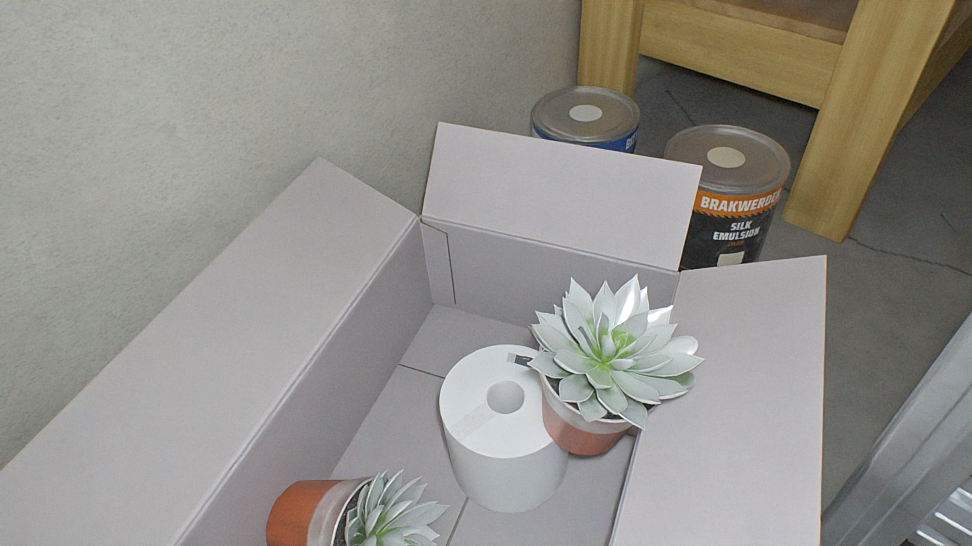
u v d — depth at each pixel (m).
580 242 0.664
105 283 0.604
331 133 0.722
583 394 0.457
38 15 0.469
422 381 0.741
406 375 0.749
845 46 0.733
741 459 0.442
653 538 0.428
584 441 0.509
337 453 0.663
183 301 0.559
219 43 0.579
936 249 0.857
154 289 0.646
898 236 0.880
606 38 0.957
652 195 0.637
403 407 0.717
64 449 0.464
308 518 0.533
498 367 0.606
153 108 0.562
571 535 0.602
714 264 0.802
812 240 0.884
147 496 0.466
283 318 0.586
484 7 0.812
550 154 0.669
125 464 0.473
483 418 0.567
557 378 0.492
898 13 0.679
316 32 0.648
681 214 0.629
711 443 0.463
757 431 0.453
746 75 0.875
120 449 0.477
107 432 0.480
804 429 0.437
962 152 1.013
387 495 0.555
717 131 0.819
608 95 0.901
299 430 0.580
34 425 0.617
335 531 0.508
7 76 0.472
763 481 0.422
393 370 0.752
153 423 0.495
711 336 0.543
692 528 0.420
